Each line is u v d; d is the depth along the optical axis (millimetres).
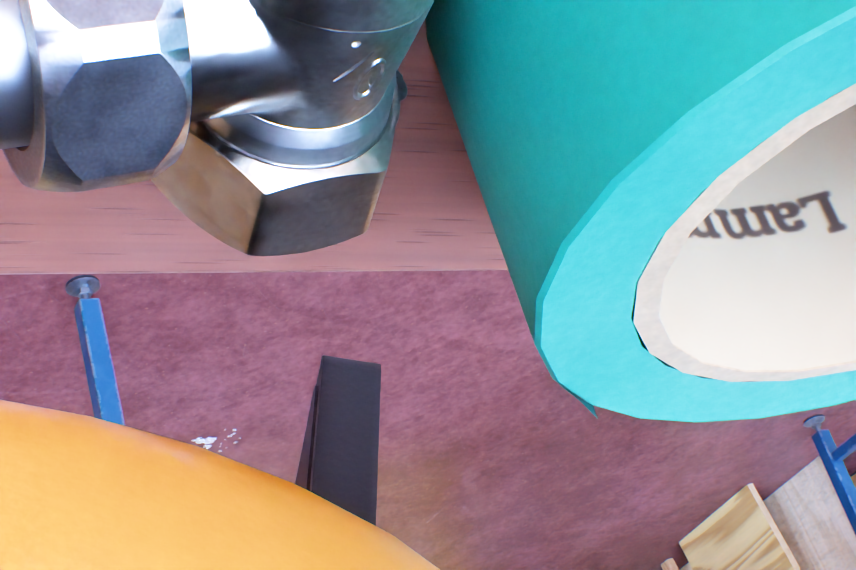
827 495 3640
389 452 3013
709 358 204
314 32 163
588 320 184
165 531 71
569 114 167
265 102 171
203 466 77
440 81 220
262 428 2780
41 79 151
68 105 153
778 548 3635
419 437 2991
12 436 74
